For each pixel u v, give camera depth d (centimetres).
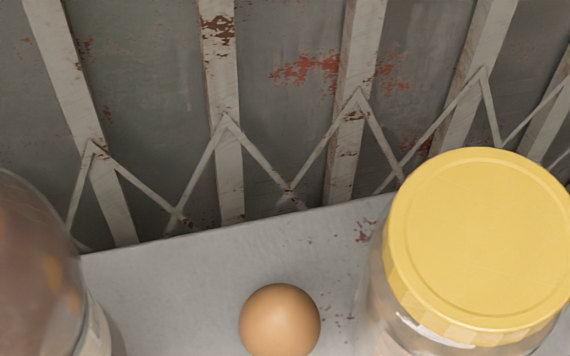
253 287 48.5
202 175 79.3
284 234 50.0
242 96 69.0
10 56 57.4
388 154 78.3
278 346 42.5
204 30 56.3
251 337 43.0
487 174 36.8
